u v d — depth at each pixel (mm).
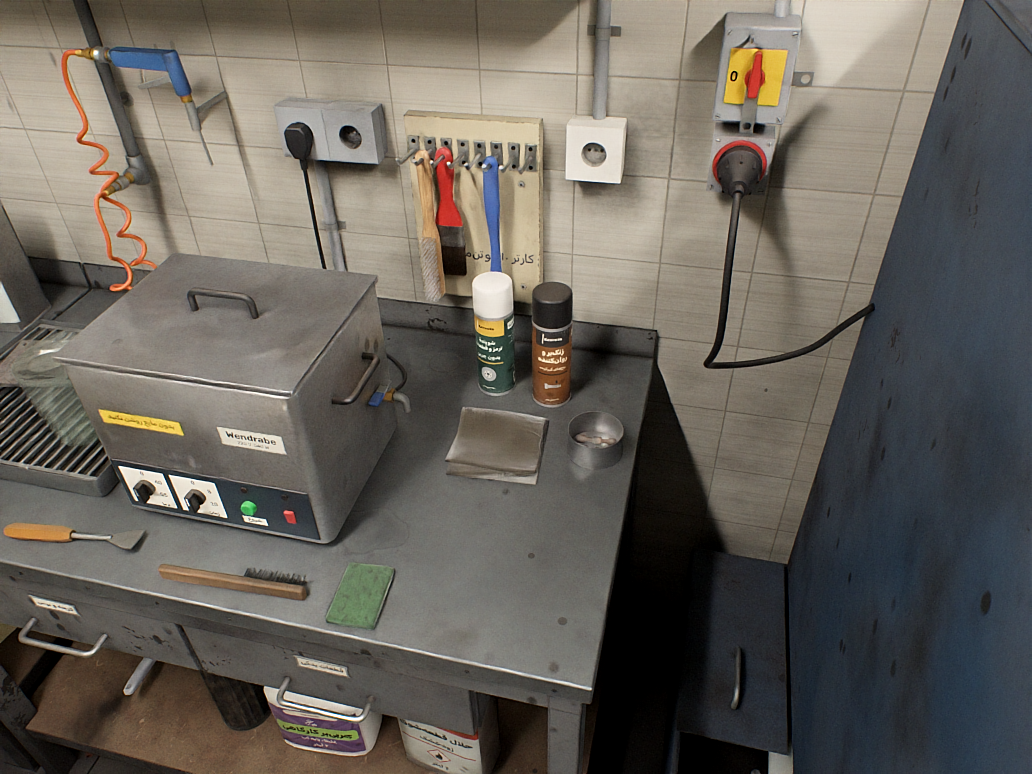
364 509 1145
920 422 848
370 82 1230
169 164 1425
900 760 764
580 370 1390
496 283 1226
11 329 1535
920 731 722
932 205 916
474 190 1269
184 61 1288
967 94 844
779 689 1352
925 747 704
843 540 1122
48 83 1381
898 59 1028
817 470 1387
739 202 1033
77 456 1247
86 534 1102
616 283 1347
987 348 690
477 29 1138
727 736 1290
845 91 1068
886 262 1098
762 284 1279
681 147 1172
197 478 1049
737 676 1335
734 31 992
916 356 896
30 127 1451
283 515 1053
